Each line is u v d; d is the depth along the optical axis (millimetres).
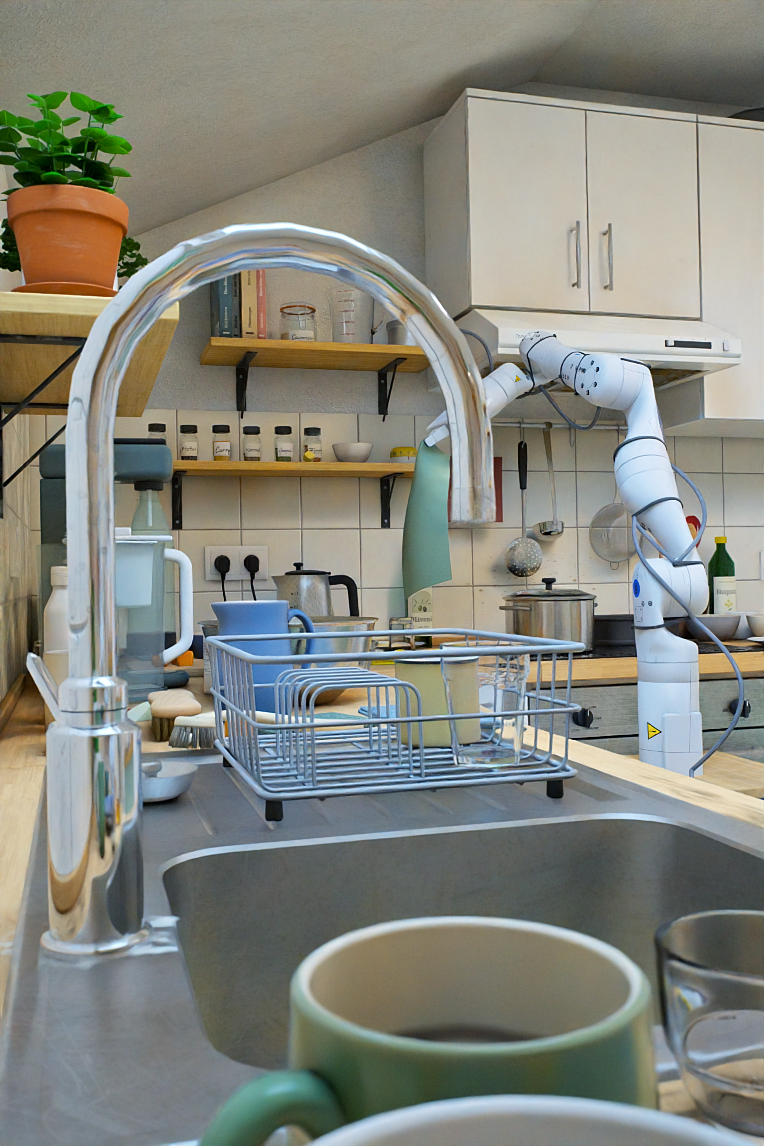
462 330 2115
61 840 496
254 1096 200
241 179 2474
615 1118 157
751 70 2773
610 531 2847
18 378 1292
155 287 517
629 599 2860
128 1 1445
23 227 1041
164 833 765
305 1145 213
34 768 1021
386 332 2689
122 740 502
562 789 852
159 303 520
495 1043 269
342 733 1079
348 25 1879
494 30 2275
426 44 2162
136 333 517
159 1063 386
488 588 2748
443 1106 159
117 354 512
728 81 2833
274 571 2594
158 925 541
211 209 2572
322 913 714
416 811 821
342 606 2640
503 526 2762
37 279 1044
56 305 990
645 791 843
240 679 845
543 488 2795
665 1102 356
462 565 2729
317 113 2266
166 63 1687
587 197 2498
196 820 805
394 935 265
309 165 2622
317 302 2641
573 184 2486
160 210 2418
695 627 2638
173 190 2322
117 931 498
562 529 2726
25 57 1463
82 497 506
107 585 511
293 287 2625
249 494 2581
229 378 2578
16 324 1023
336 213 2658
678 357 2378
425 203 2709
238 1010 694
